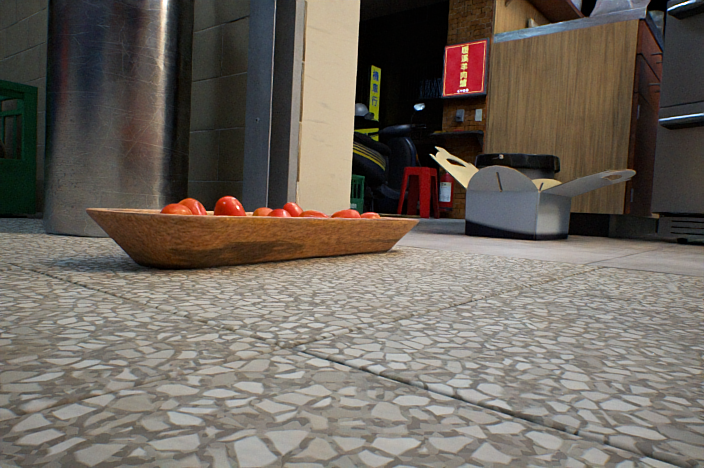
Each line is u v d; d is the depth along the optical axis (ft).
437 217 15.650
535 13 7.783
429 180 15.058
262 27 2.731
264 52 2.723
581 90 6.554
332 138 3.098
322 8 2.951
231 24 3.241
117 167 2.493
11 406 0.500
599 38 6.417
